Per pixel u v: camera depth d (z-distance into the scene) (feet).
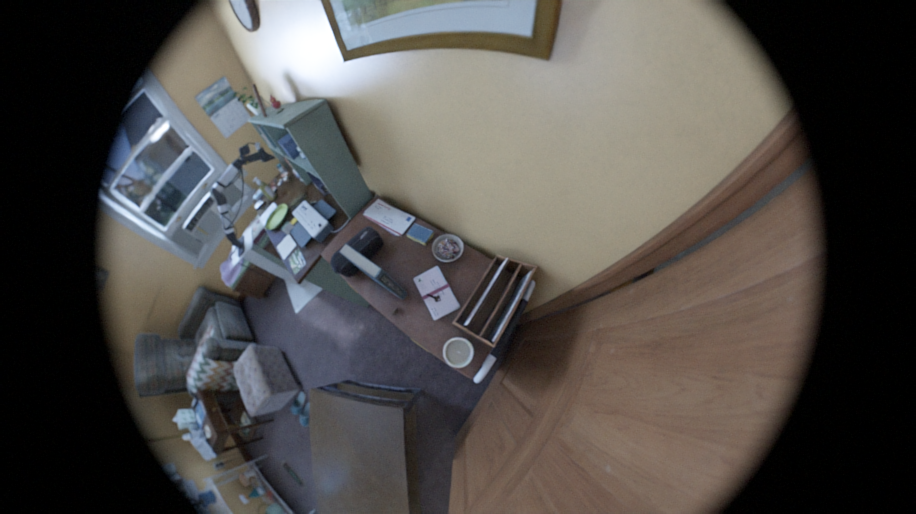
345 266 1.861
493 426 2.013
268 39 0.785
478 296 2.014
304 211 2.583
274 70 1.300
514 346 3.705
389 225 2.456
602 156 0.746
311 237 2.591
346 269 1.887
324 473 1.552
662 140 0.474
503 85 0.743
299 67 1.142
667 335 0.639
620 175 0.750
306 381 3.458
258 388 2.209
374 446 1.974
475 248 2.506
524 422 1.477
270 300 4.444
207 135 1.671
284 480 1.798
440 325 1.896
